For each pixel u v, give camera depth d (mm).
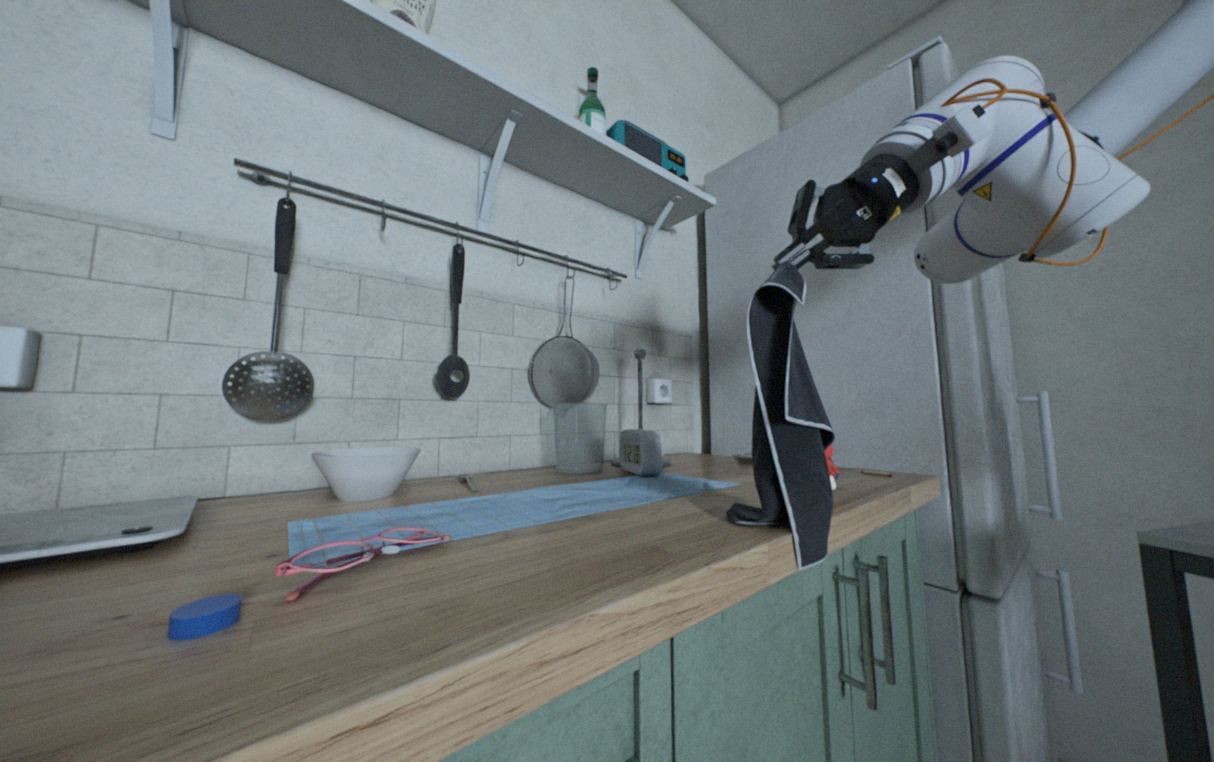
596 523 446
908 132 447
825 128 1044
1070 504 1110
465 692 194
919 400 850
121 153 555
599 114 1003
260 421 616
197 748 146
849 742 536
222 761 141
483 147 881
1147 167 1046
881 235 926
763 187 1174
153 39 545
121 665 194
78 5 541
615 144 894
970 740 757
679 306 1299
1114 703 1030
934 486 762
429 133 829
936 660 800
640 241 1202
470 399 826
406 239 783
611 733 303
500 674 206
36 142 510
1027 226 449
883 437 896
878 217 468
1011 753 713
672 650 343
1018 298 1217
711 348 1281
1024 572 947
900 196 448
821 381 1009
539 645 221
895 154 458
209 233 605
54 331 499
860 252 467
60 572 309
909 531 769
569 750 280
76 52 537
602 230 1113
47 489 487
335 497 587
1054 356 1152
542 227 987
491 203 905
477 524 439
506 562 329
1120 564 1037
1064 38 1178
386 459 560
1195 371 970
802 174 1084
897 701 679
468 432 818
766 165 1171
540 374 885
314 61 668
